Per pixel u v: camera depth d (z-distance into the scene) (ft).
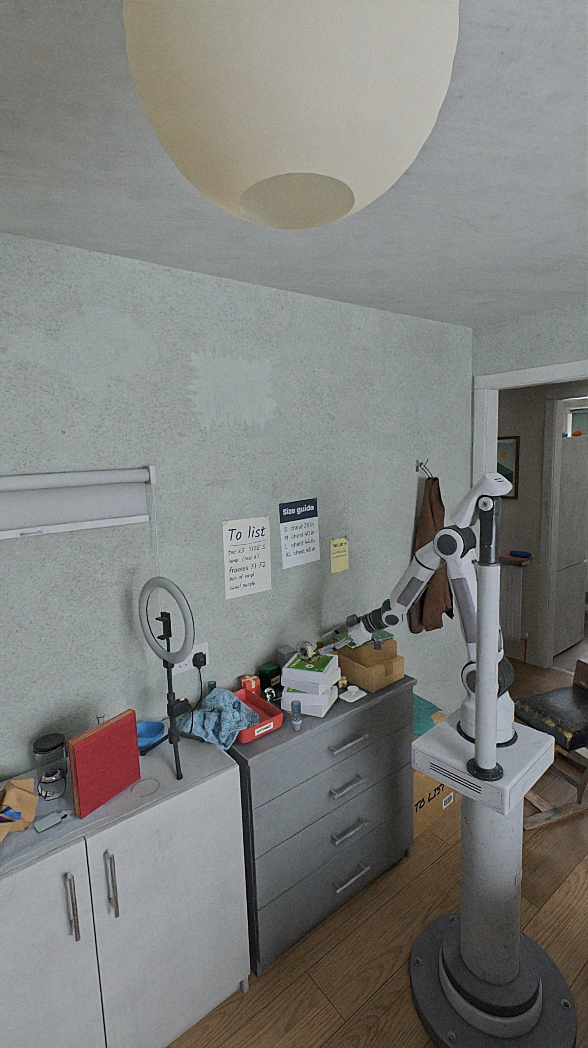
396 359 7.679
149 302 5.279
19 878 3.747
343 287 6.284
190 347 5.606
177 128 1.429
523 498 12.478
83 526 4.991
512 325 8.225
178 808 4.524
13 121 2.987
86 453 5.030
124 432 5.242
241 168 1.443
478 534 9.114
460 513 3.989
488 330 8.560
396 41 1.242
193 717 5.245
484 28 2.442
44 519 4.793
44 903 3.876
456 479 8.917
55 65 2.574
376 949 5.706
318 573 7.098
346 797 5.958
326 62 1.219
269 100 1.271
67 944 4.017
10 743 4.849
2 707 4.776
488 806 4.176
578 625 13.709
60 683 5.080
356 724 5.949
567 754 7.490
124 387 5.200
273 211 1.978
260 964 5.446
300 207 1.992
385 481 7.780
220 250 4.990
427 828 7.458
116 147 3.268
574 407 18.355
